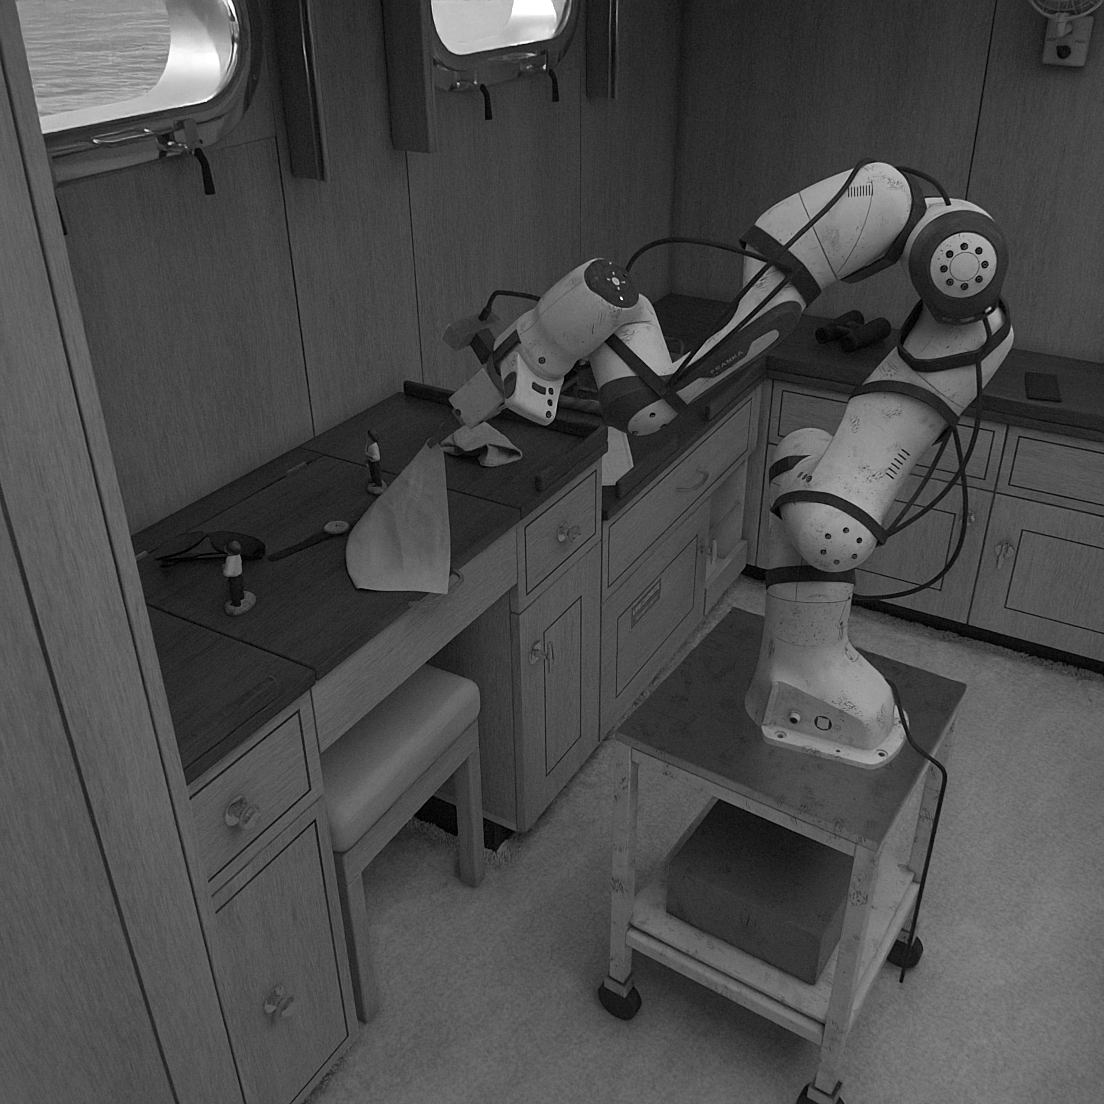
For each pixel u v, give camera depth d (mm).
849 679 1462
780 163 2809
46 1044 944
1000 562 2479
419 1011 1814
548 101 2339
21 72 716
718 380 1308
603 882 2050
